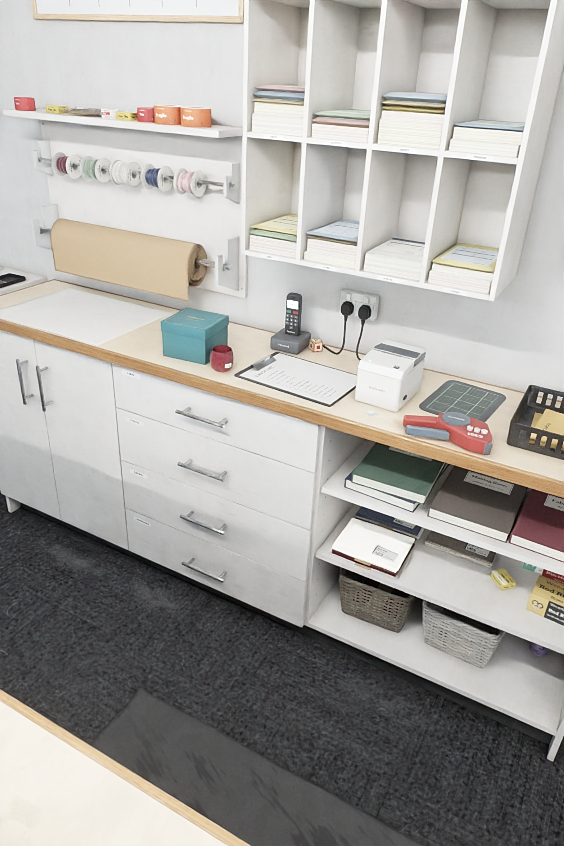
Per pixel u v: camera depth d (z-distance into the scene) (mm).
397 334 1948
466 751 1821
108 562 2442
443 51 1576
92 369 2042
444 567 1904
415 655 1966
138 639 2121
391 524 2027
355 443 1997
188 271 2044
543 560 1583
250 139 1653
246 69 1562
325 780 1727
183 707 1904
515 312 1752
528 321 1745
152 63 1976
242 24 1793
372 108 1457
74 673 1992
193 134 1816
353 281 1947
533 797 1712
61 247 2265
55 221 2271
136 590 2319
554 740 1771
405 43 1501
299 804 1660
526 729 1869
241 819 1620
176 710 1886
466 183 1667
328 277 1982
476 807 1681
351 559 1901
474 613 1745
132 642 2109
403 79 1550
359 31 1650
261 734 1838
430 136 1437
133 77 2028
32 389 2236
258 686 1981
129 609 2236
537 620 1732
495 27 1504
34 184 2417
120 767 779
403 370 1631
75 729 1826
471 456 1500
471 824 1642
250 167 1688
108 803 740
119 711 1883
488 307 1782
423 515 1724
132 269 2148
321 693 1969
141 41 1964
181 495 2082
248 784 1700
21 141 2362
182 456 2004
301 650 2112
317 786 1704
